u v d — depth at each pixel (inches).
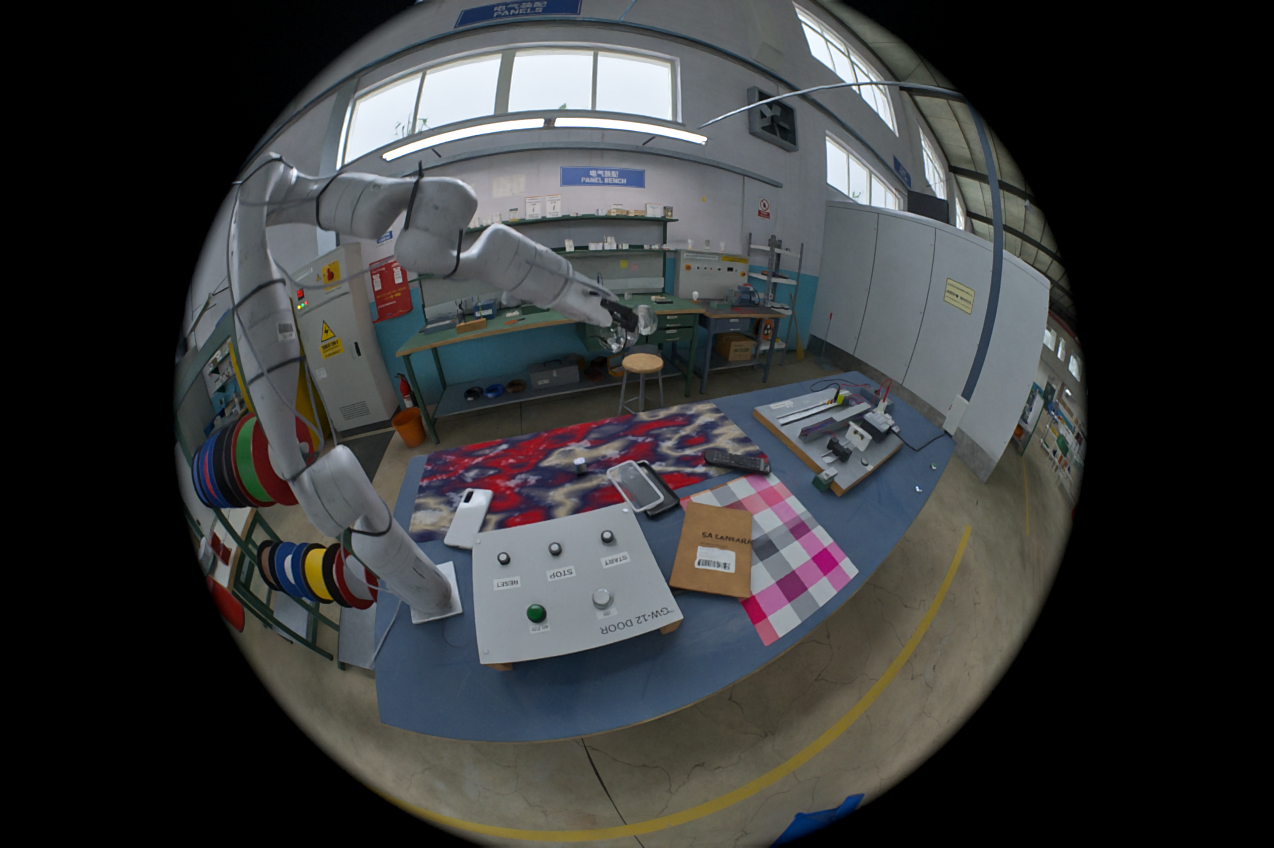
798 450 28.15
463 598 15.24
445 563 16.96
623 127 53.73
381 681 7.31
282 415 5.35
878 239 86.36
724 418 34.59
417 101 35.53
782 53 40.30
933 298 68.44
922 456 26.19
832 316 131.13
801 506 22.52
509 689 10.36
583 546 17.15
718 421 34.05
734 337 115.71
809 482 25.00
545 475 26.36
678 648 13.50
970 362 56.18
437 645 11.63
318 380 62.17
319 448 7.96
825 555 17.86
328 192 3.87
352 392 71.75
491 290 86.11
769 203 100.58
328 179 3.68
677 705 10.17
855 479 23.14
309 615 18.38
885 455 25.69
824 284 129.93
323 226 4.84
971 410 58.33
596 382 97.55
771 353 108.78
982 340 19.63
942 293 62.75
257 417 6.98
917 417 34.68
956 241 44.68
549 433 31.88
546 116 44.61
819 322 141.40
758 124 71.15
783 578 16.89
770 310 101.90
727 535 20.59
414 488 23.42
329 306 53.74
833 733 14.86
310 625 16.79
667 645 13.73
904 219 66.94
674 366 109.17
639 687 11.34
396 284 71.31
